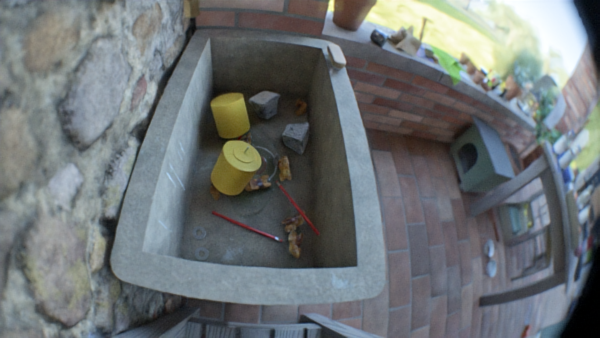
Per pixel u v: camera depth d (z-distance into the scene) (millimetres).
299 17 571
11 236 110
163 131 404
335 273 292
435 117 1061
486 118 946
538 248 706
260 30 623
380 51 765
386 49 752
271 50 619
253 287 279
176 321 454
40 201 163
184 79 482
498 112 863
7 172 114
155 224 345
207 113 708
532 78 547
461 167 1053
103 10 217
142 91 394
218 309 725
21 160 134
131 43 321
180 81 478
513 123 882
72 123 206
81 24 184
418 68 788
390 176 1073
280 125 707
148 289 453
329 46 541
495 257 779
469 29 3817
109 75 261
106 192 300
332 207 447
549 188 339
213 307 727
